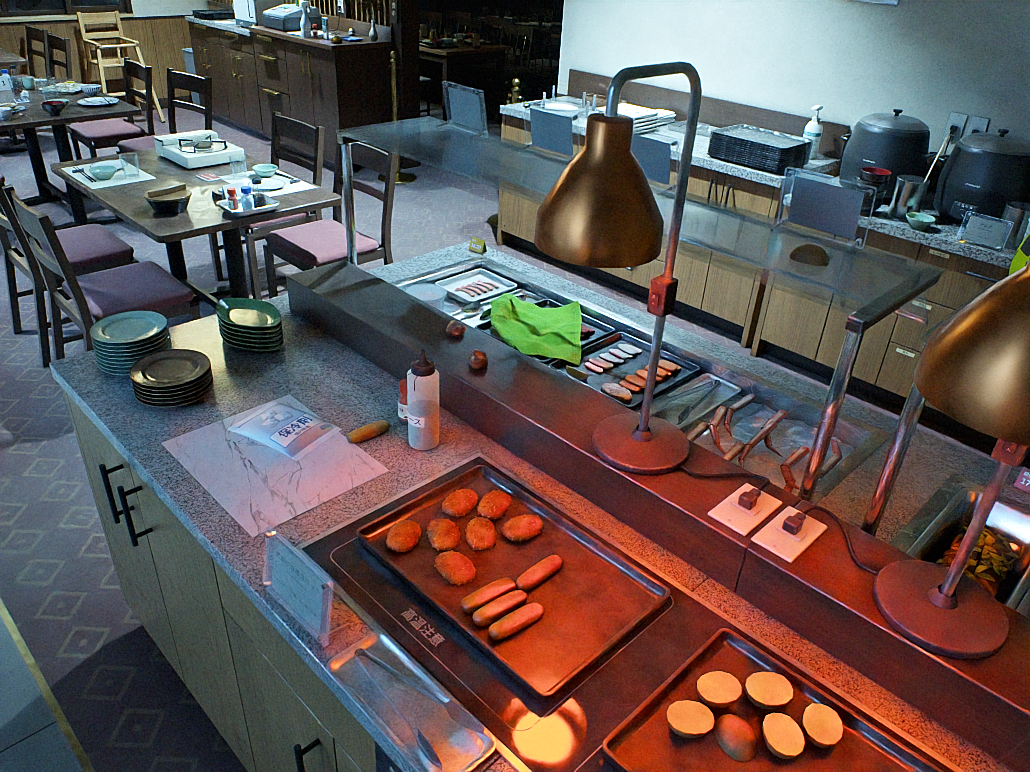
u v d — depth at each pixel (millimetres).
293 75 6060
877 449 1618
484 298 2226
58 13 6918
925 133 3216
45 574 2341
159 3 7388
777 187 3455
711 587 1254
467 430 1607
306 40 5734
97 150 6372
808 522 1240
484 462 1505
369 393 1713
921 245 3064
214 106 7294
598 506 1412
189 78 5002
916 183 3081
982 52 3218
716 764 972
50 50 6301
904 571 1135
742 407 1800
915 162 3237
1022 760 979
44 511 2582
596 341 2042
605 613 1180
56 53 6958
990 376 689
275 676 1309
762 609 1210
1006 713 974
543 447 1469
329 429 1569
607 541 1328
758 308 3780
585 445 1406
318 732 1239
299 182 3456
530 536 1305
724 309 3867
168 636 1860
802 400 1772
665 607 1204
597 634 1144
